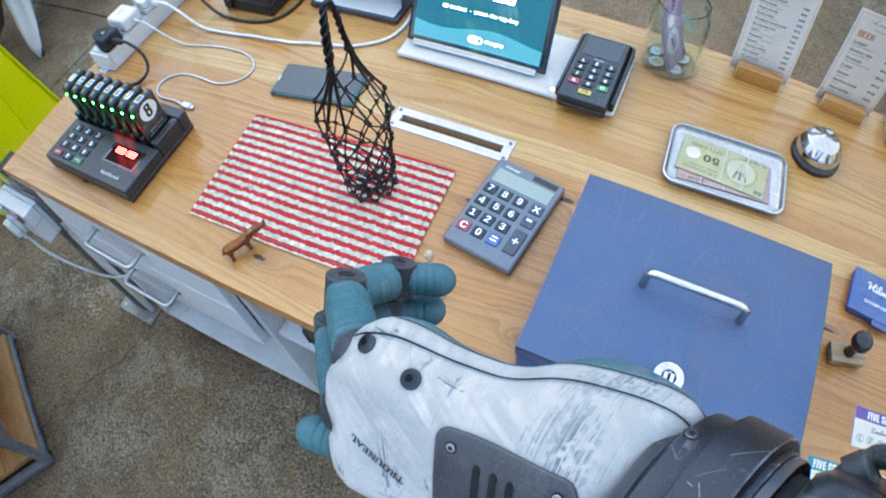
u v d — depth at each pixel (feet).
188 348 5.255
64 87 2.954
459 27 3.170
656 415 0.429
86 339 5.364
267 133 3.106
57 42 7.904
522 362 2.223
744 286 2.157
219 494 4.576
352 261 2.679
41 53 7.744
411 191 2.846
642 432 0.425
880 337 2.303
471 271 2.629
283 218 2.823
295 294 2.633
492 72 3.174
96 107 2.949
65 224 4.105
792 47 2.839
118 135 3.080
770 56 2.952
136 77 3.483
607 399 0.446
